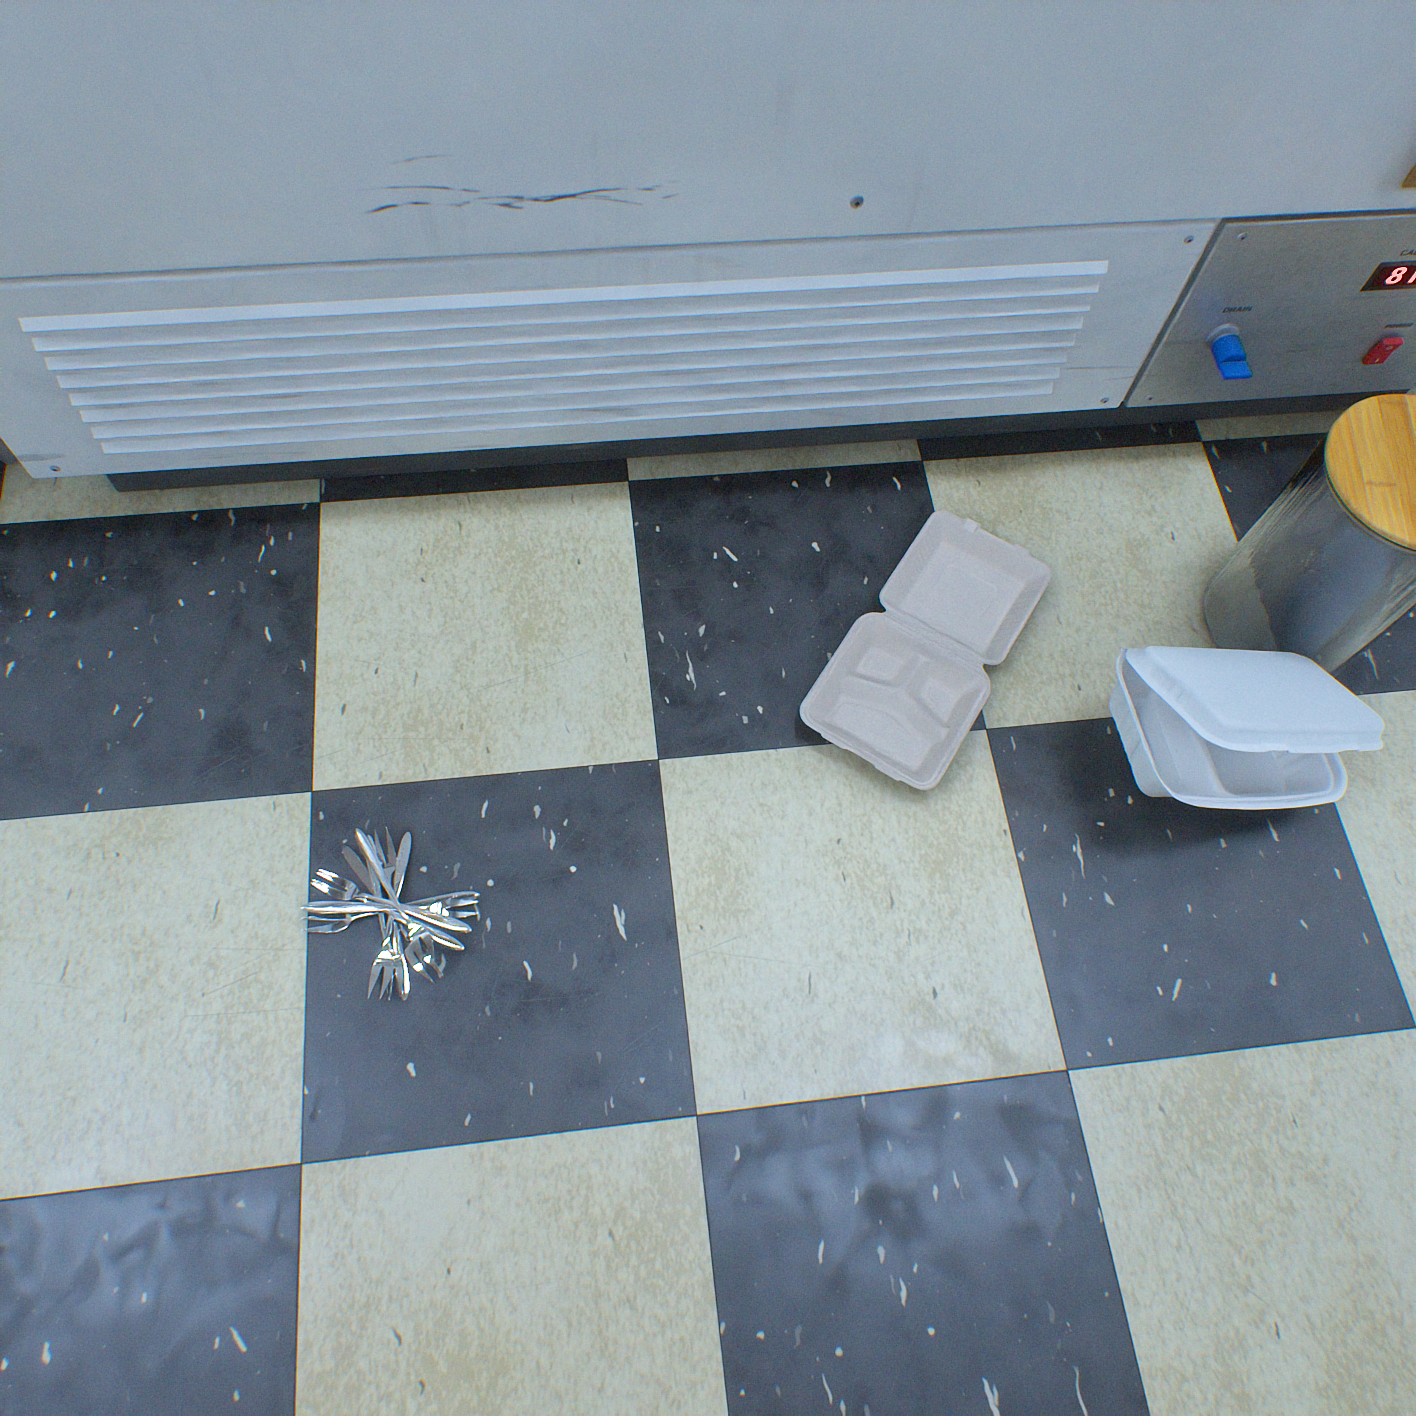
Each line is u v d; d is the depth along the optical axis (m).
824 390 1.055
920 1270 0.898
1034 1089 0.960
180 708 1.067
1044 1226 0.916
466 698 1.086
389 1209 0.898
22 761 1.038
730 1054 0.960
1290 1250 0.917
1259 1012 0.997
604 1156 0.922
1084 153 0.856
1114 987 1.000
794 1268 0.894
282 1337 0.858
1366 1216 0.931
